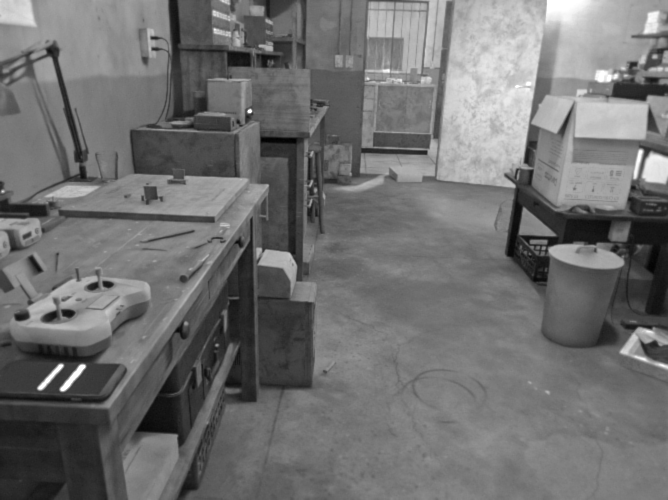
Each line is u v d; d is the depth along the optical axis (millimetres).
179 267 1022
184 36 2549
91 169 1861
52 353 696
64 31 1650
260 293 1893
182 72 2588
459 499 1519
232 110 2329
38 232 1125
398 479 1585
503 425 1840
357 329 2470
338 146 5485
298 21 5275
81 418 614
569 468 1651
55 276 961
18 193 1458
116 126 2042
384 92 7011
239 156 2180
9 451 699
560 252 2347
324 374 2106
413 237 3814
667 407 1968
